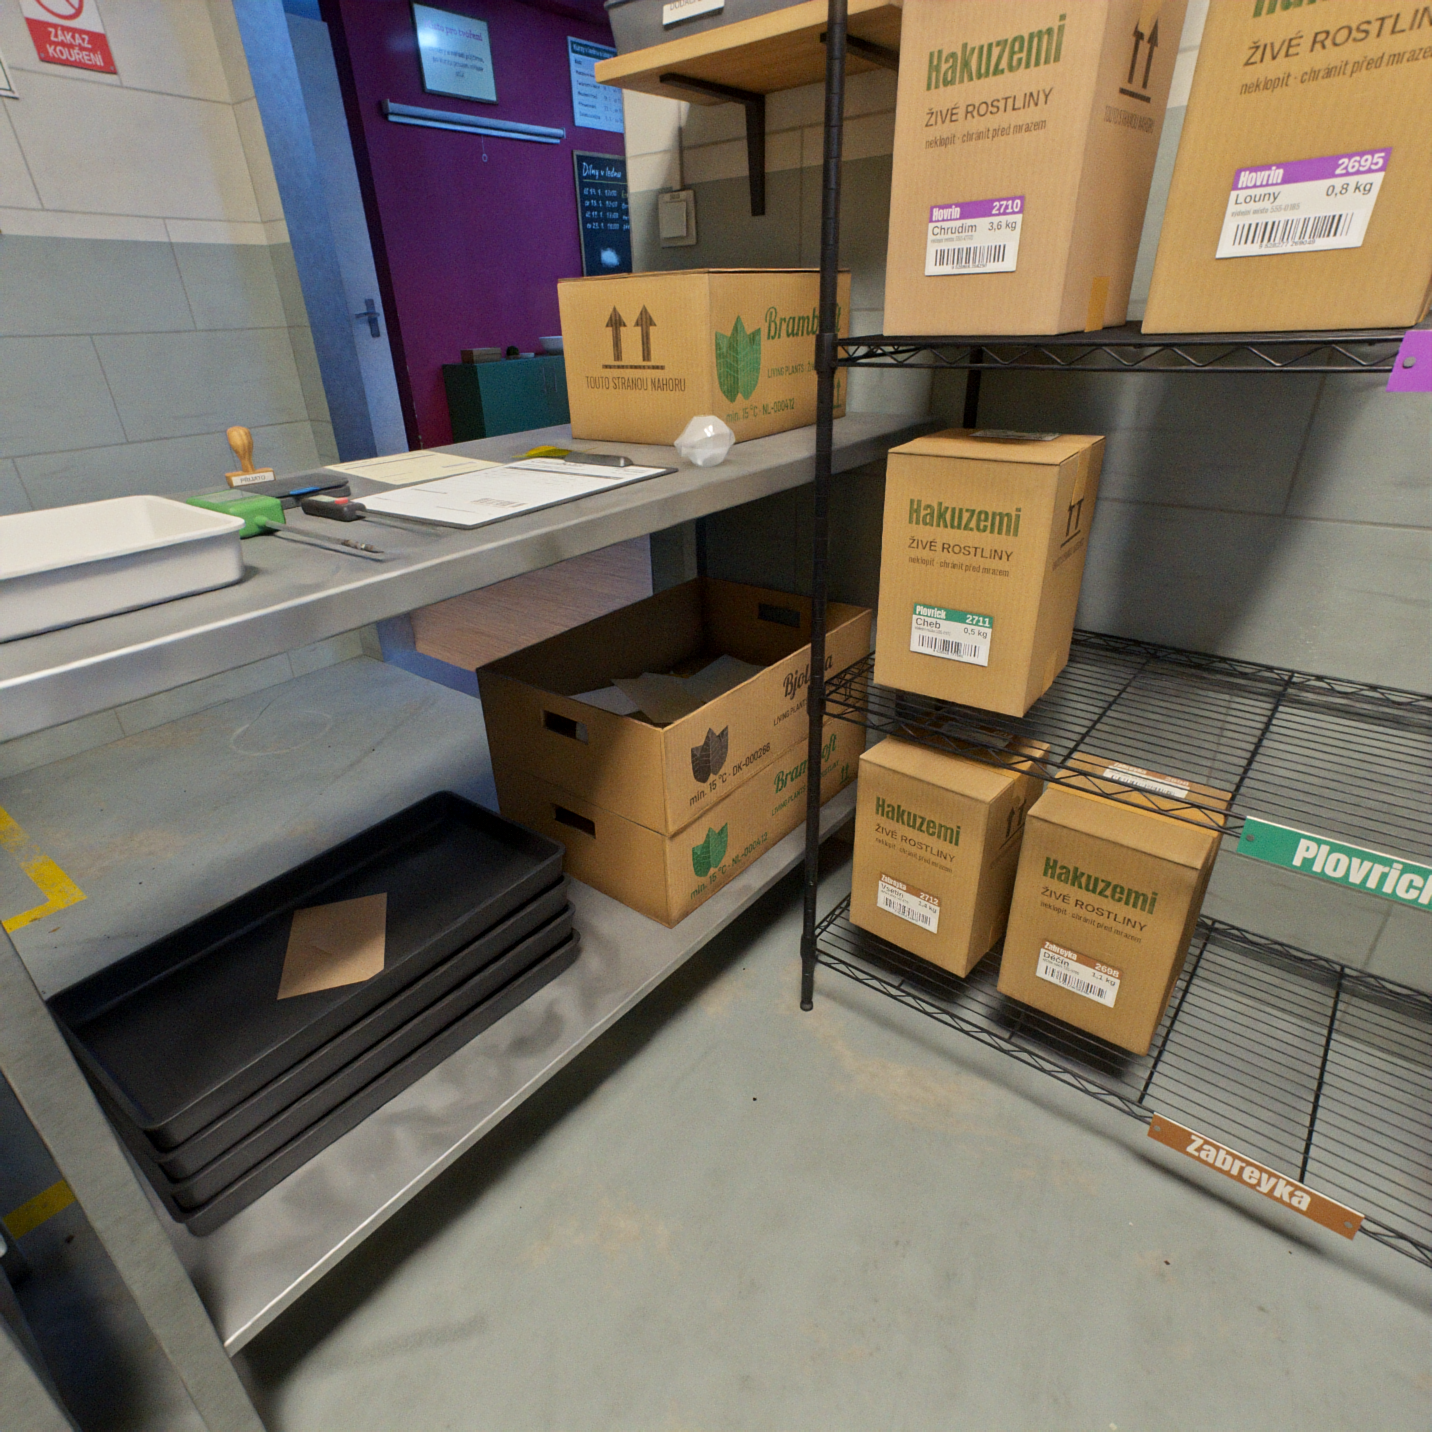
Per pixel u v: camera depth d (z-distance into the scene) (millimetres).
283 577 645
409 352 5194
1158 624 1228
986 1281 987
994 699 1037
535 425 5637
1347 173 670
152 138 2070
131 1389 930
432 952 963
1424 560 1015
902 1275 996
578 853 1308
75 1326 990
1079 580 1096
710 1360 925
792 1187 1100
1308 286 708
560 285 1141
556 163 5634
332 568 662
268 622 581
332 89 3392
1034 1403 881
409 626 2831
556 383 5676
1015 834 1208
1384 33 635
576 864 1324
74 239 2007
